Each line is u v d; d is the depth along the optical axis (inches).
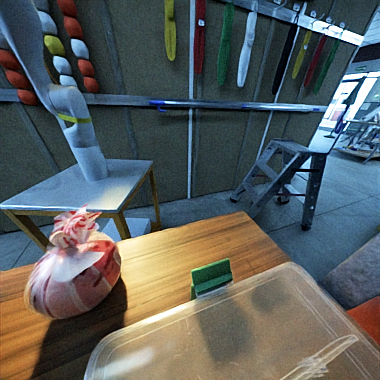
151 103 39.79
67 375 4.23
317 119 71.00
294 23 42.45
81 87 34.92
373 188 85.21
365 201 72.78
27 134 35.99
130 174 25.81
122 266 7.03
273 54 46.86
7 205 17.38
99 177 23.33
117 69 35.29
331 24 48.36
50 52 30.38
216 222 9.87
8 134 34.78
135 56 35.39
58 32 29.37
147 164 30.08
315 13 44.26
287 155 53.56
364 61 222.84
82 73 31.70
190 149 54.46
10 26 12.46
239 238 8.78
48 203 18.01
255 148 66.54
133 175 25.52
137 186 24.00
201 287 4.90
